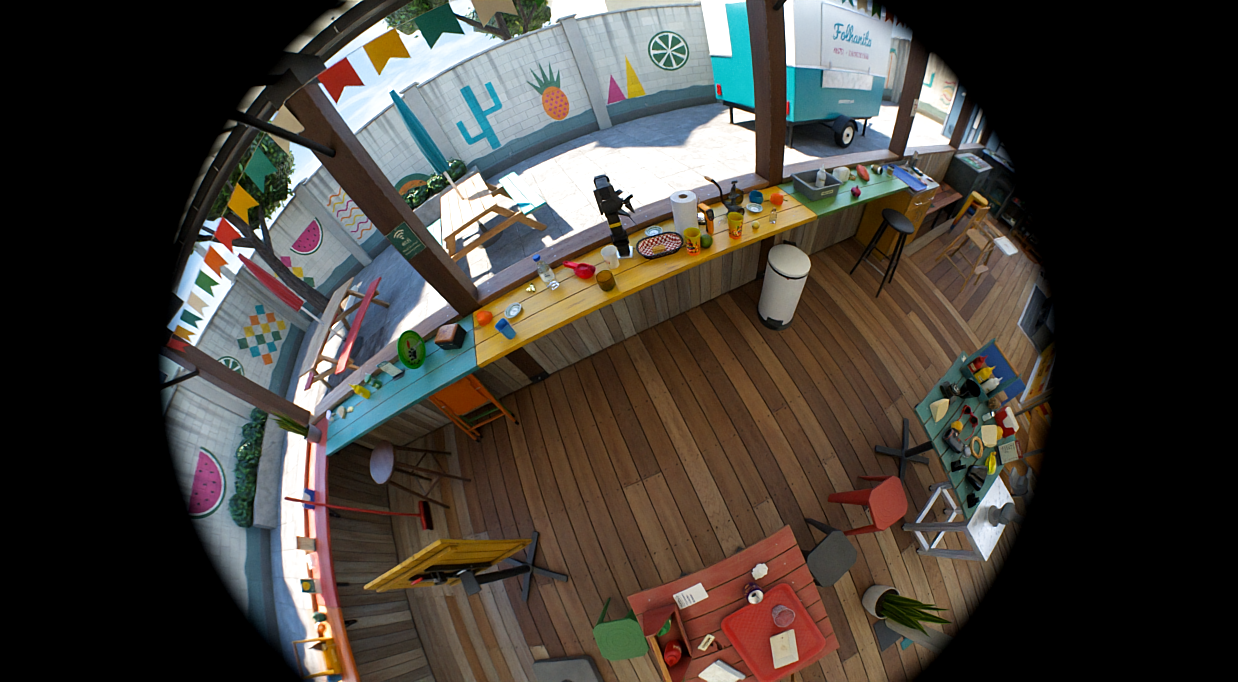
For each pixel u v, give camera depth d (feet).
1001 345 3.759
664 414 6.560
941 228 6.406
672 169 11.638
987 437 1.939
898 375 5.115
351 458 6.476
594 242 4.962
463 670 4.031
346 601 3.531
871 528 3.066
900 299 5.936
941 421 2.555
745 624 2.345
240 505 6.168
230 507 5.520
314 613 2.422
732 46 8.200
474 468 7.056
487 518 6.289
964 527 1.778
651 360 7.292
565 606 4.845
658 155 12.727
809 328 6.509
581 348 7.415
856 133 11.334
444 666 4.095
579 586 5.052
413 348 4.705
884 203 5.388
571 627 4.543
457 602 5.190
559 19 9.082
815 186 4.691
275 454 10.142
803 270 5.123
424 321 5.310
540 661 4.010
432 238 4.013
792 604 2.288
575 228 10.835
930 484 3.607
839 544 3.071
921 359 4.992
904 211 4.806
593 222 10.741
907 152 4.653
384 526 6.363
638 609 2.827
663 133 14.367
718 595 2.680
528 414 7.440
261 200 7.488
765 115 3.638
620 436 6.574
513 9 1.513
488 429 7.525
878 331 5.812
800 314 6.760
